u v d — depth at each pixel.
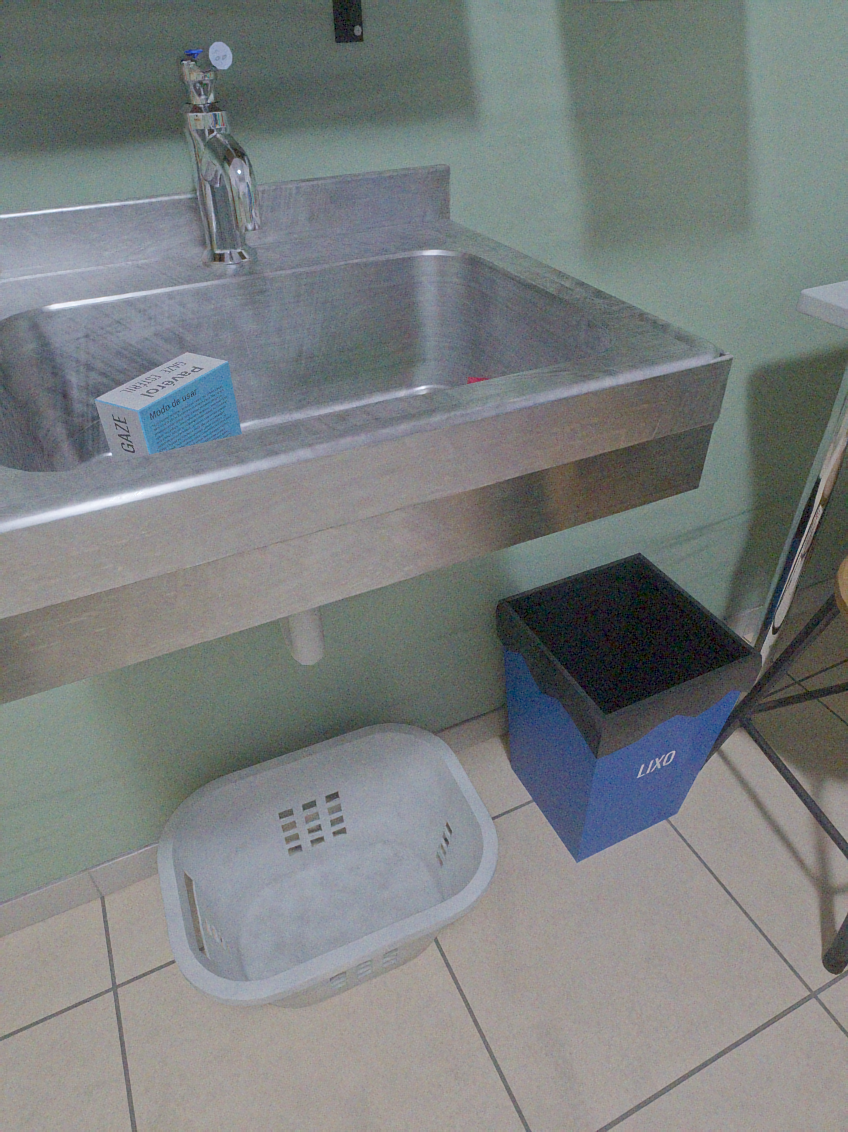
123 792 0.989
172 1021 0.947
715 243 0.913
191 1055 0.916
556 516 0.472
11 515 0.325
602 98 0.748
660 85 0.768
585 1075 0.893
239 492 0.361
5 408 0.472
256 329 0.620
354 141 0.670
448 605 1.065
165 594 0.377
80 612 0.362
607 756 0.924
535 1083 0.887
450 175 0.711
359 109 0.657
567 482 0.460
